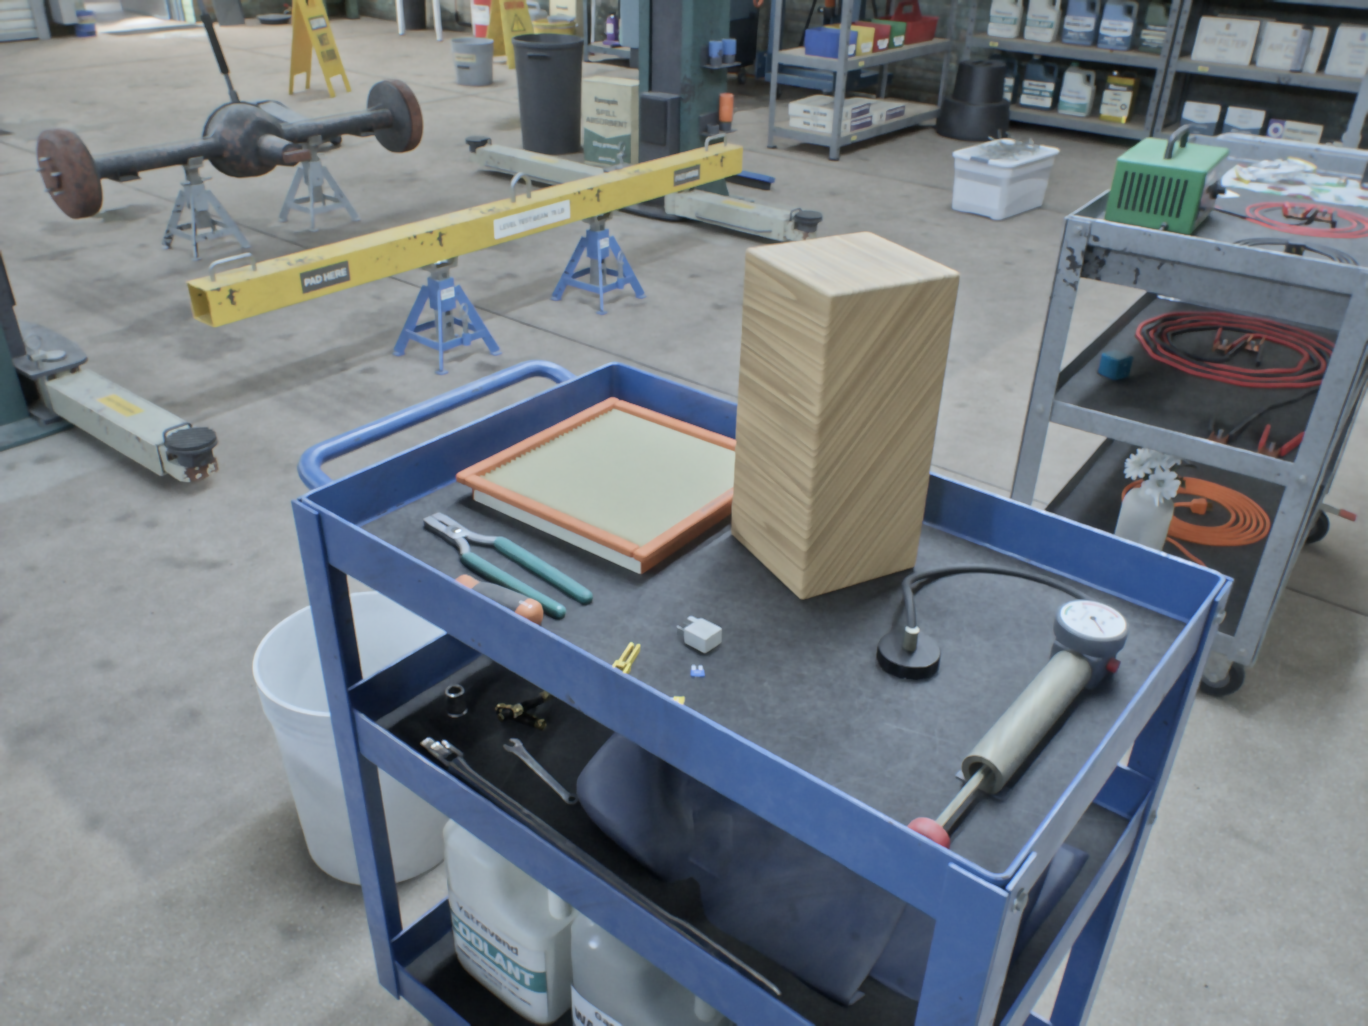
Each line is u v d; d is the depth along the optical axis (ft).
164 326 12.386
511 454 4.032
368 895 4.476
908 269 3.133
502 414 4.151
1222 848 6.128
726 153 14.177
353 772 4.093
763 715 2.990
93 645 7.456
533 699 4.166
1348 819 6.336
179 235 14.542
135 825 6.101
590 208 12.591
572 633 3.285
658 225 16.164
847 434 3.205
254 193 17.173
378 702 4.163
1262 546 8.006
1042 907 3.480
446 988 4.758
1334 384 5.917
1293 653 7.667
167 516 8.901
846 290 2.972
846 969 3.258
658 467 4.031
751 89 25.742
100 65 26.631
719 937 3.364
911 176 18.991
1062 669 3.019
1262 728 6.991
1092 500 8.531
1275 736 6.929
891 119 21.140
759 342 3.319
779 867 3.575
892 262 3.185
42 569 8.218
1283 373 7.648
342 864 5.715
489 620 3.120
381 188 17.585
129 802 6.246
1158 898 5.822
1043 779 2.804
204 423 10.340
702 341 12.348
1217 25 19.675
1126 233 6.223
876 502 3.395
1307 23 19.760
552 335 12.405
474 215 11.427
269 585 8.104
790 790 2.581
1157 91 20.338
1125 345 8.031
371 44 30.352
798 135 20.095
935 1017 2.547
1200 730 6.962
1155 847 6.124
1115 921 3.936
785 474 3.357
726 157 14.205
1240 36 19.533
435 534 3.743
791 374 3.199
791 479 3.332
